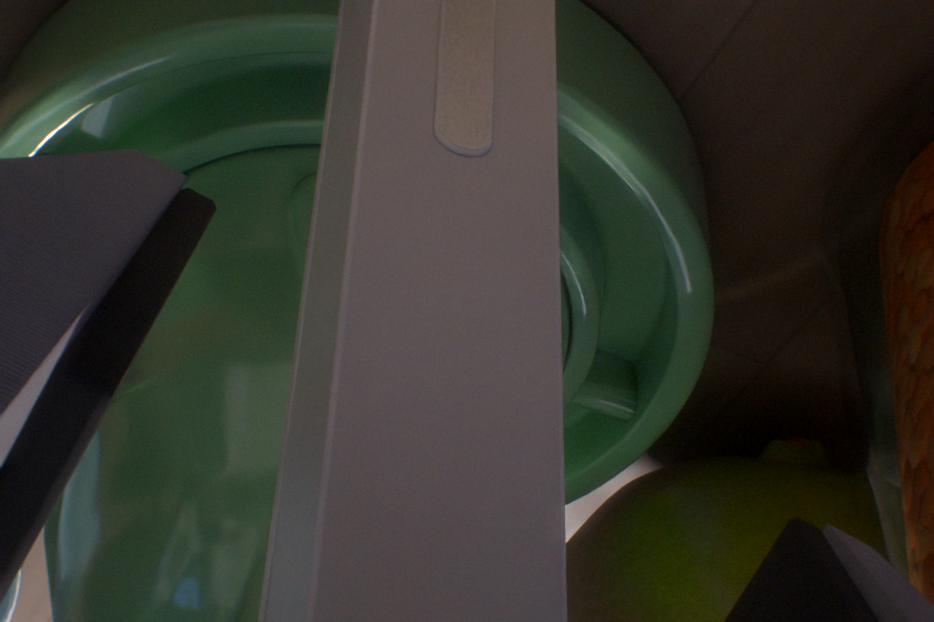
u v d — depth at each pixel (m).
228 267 0.220
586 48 0.228
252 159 0.228
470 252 0.133
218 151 0.228
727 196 0.262
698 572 0.261
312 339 0.135
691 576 0.261
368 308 0.125
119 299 0.063
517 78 0.150
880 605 0.081
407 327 0.125
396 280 0.128
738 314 0.280
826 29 0.239
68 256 0.058
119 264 0.061
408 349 0.123
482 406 0.122
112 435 0.211
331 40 0.215
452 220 0.135
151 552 0.199
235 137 0.226
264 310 0.213
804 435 0.302
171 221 0.077
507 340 0.127
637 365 0.270
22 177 0.065
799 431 0.301
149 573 0.197
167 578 0.197
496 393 0.123
